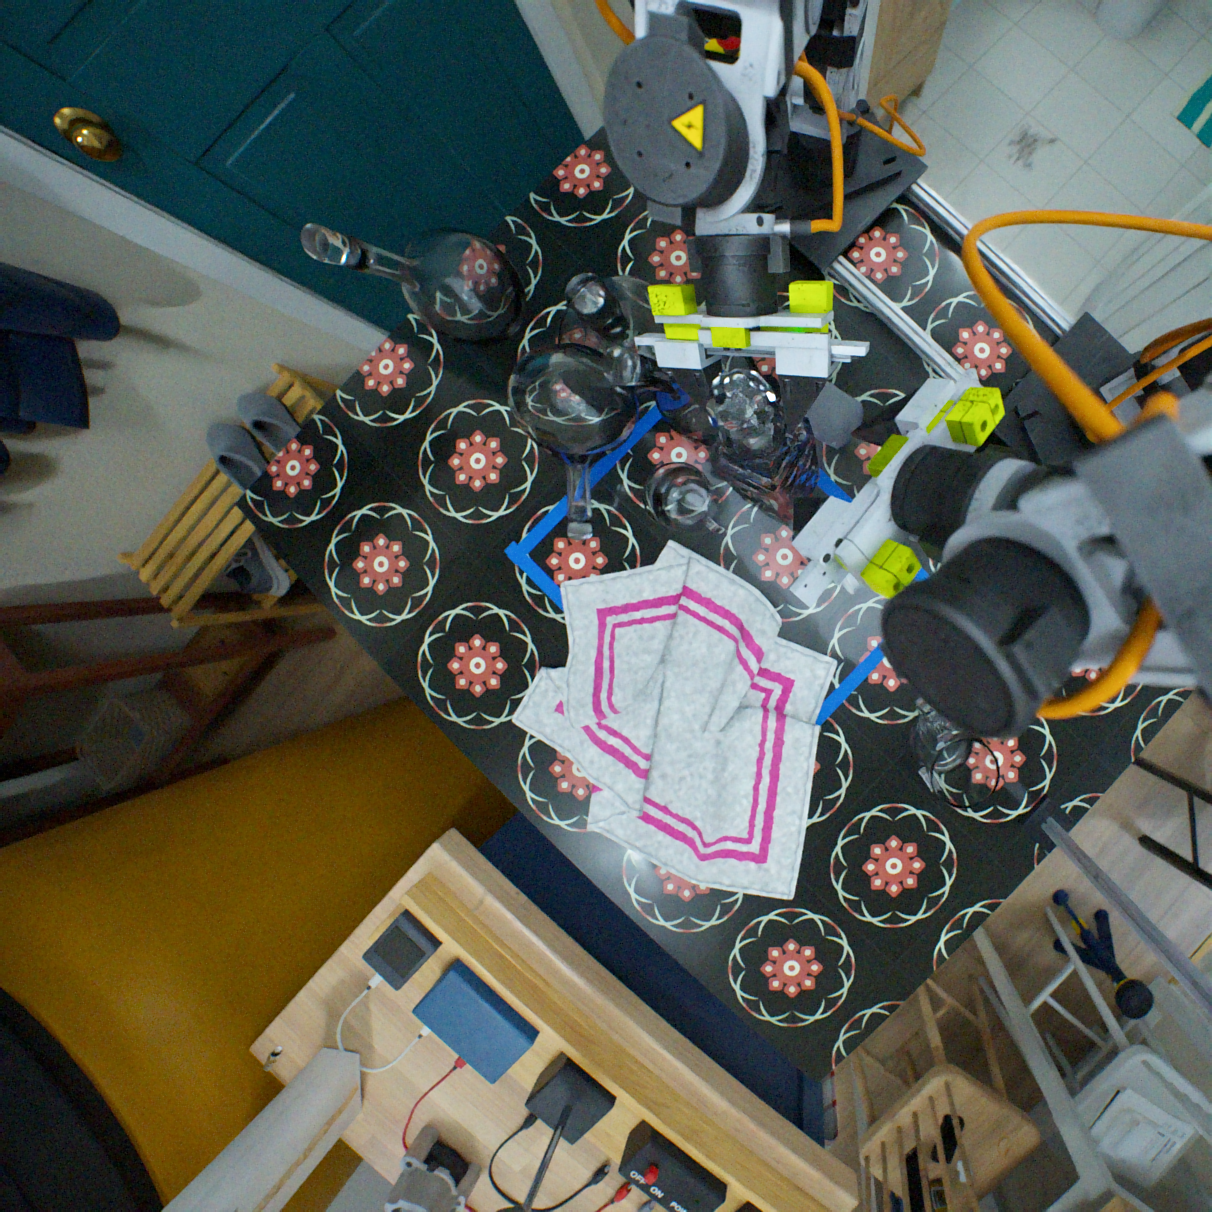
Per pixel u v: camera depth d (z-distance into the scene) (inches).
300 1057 21.19
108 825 25.71
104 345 28.73
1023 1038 41.61
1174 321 27.63
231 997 22.02
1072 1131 33.10
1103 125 59.59
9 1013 16.68
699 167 7.36
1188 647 3.98
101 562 37.40
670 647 22.17
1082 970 47.56
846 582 22.17
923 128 59.53
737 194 9.01
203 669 48.58
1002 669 4.60
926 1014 44.38
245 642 46.88
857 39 14.75
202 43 23.14
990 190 59.21
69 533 33.96
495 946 20.99
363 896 30.44
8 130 19.63
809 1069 21.58
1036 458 21.52
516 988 20.12
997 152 59.41
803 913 21.87
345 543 22.52
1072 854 19.13
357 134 32.44
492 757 22.14
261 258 32.96
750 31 7.36
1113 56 60.00
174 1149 17.68
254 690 56.91
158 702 47.45
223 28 23.37
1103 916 55.51
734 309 11.47
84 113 21.31
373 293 41.59
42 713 40.82
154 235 26.91
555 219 23.10
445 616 22.39
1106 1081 37.97
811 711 22.05
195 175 26.90
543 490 22.61
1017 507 7.15
